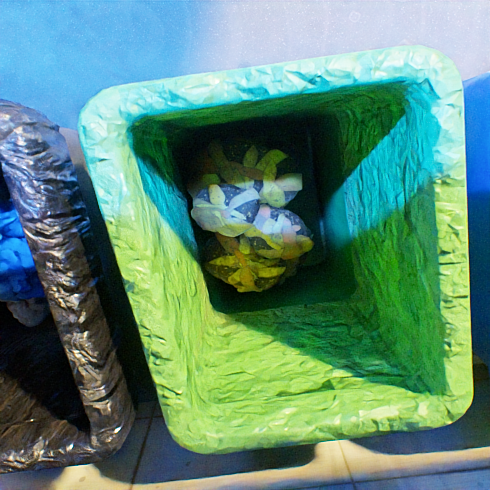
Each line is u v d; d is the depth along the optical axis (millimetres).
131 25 749
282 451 654
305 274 842
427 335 415
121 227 348
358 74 316
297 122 796
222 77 315
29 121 340
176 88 316
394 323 544
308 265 885
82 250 392
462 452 608
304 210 851
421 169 357
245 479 610
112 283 503
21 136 327
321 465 617
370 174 521
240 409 451
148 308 371
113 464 673
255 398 479
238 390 499
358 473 595
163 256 454
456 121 327
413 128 356
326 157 724
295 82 317
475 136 421
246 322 669
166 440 712
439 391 414
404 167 418
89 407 402
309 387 488
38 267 358
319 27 755
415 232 394
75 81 775
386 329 566
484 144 407
